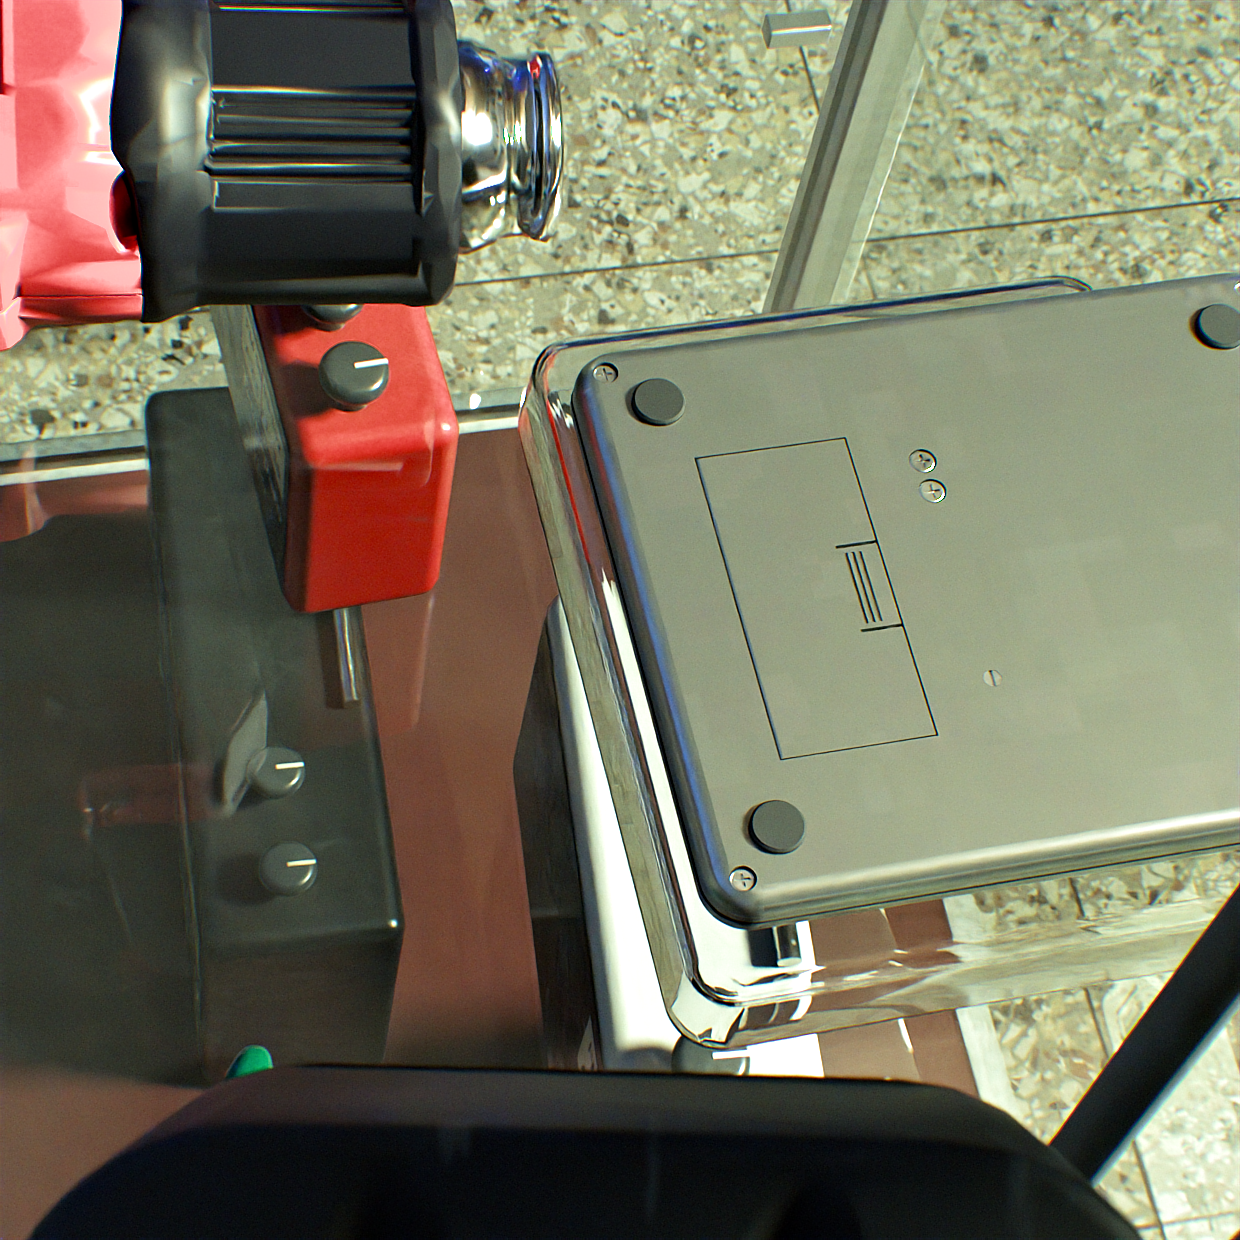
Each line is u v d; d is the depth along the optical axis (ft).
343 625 3.051
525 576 3.584
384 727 3.466
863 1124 0.406
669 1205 0.382
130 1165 0.383
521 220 1.724
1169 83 6.033
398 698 3.486
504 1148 0.383
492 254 5.638
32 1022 3.249
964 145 5.898
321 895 2.934
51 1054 3.235
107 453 3.653
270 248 1.663
